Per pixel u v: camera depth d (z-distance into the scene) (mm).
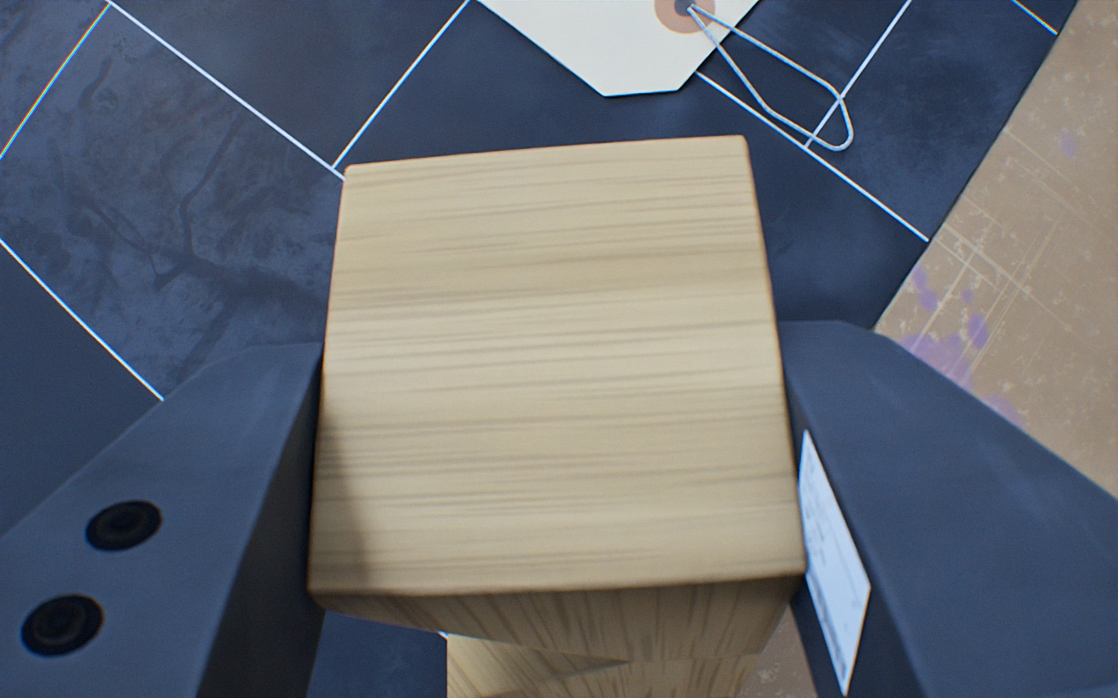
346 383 116
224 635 77
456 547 105
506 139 226
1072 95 221
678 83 224
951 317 218
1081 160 220
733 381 112
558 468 109
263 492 93
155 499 92
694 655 138
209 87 231
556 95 226
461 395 114
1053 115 221
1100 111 221
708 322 116
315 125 229
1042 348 216
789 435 109
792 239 220
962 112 221
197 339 225
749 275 119
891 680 75
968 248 219
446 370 116
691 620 117
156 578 81
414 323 119
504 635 121
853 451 97
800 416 106
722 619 118
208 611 77
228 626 78
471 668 172
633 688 162
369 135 228
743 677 159
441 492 108
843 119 222
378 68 229
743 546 103
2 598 77
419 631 215
